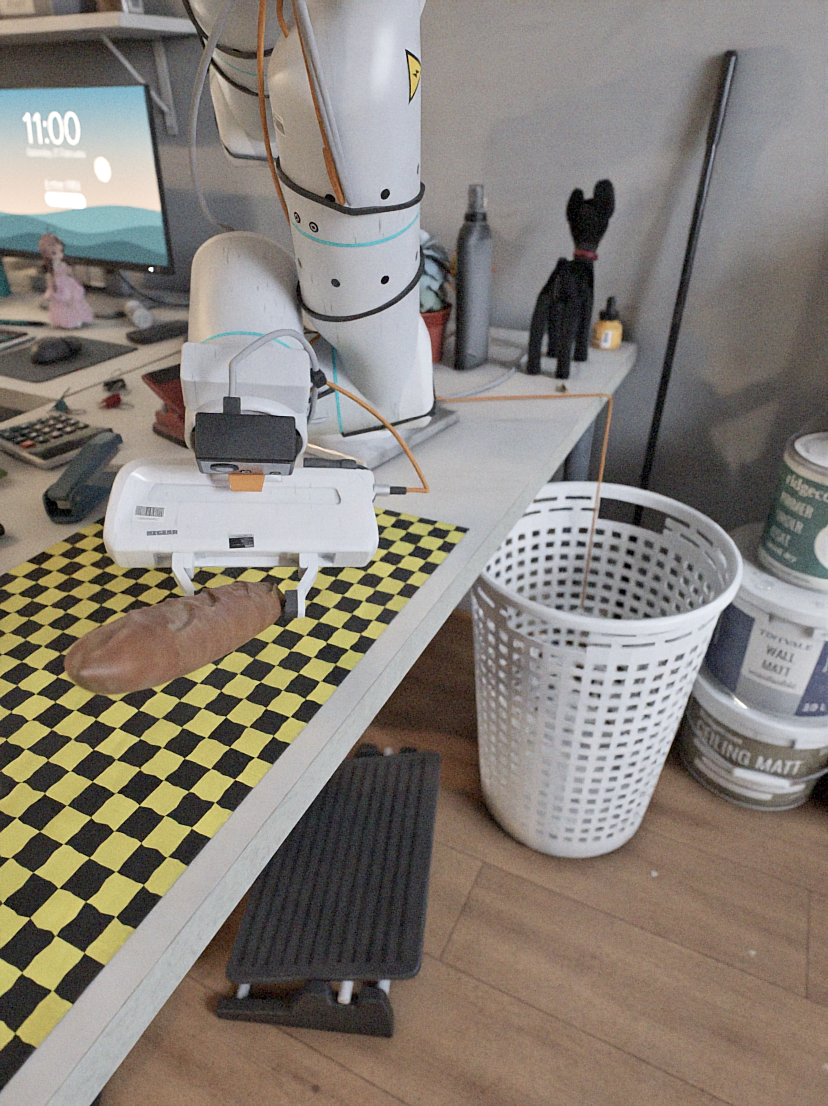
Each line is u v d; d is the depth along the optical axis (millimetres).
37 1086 334
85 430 969
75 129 1392
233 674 569
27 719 530
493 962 1100
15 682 565
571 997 1056
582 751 1066
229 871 425
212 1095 960
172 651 326
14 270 1803
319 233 535
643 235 1244
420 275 598
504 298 1406
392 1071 980
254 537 532
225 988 1074
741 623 1175
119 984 371
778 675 1163
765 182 1131
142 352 1313
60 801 468
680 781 1383
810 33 1025
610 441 1453
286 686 556
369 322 599
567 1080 968
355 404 686
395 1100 952
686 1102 945
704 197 1140
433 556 710
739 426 1327
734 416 1323
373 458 877
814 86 1050
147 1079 977
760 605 1117
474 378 1163
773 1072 973
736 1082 964
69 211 1489
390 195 514
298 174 505
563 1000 1052
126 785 478
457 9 1203
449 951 1115
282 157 510
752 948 1112
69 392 1136
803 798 1320
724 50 1075
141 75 1521
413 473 871
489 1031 1019
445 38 1232
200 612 381
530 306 1391
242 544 528
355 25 437
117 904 407
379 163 491
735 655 1210
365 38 440
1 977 375
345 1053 999
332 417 694
